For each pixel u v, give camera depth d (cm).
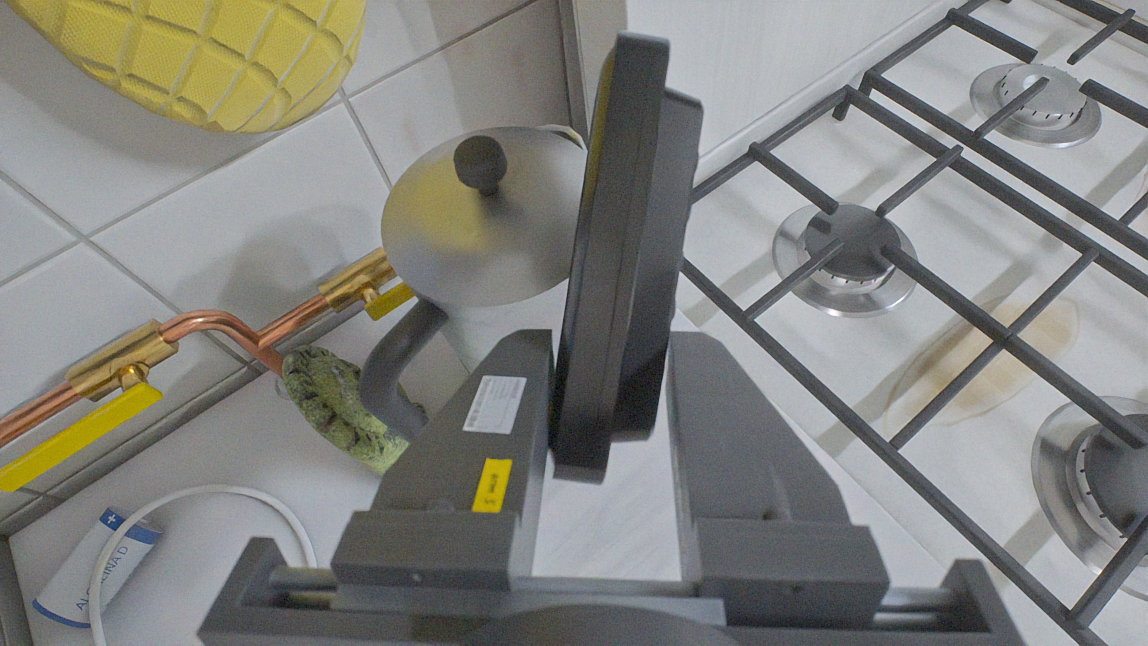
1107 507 36.3
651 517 35.5
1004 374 43.4
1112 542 37.5
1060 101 54.2
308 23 24.4
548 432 17.4
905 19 55.6
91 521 37.5
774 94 49.8
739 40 42.0
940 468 40.5
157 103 23.2
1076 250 45.5
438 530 11.6
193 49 22.5
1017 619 35.8
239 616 10.8
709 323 47.3
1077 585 36.4
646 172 16.3
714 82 43.4
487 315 22.6
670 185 17.0
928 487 36.5
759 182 54.1
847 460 41.2
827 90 55.0
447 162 24.2
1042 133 54.4
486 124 41.2
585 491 36.5
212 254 34.6
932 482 40.1
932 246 49.5
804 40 47.2
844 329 46.2
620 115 16.2
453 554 11.1
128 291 32.8
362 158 36.7
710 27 39.2
